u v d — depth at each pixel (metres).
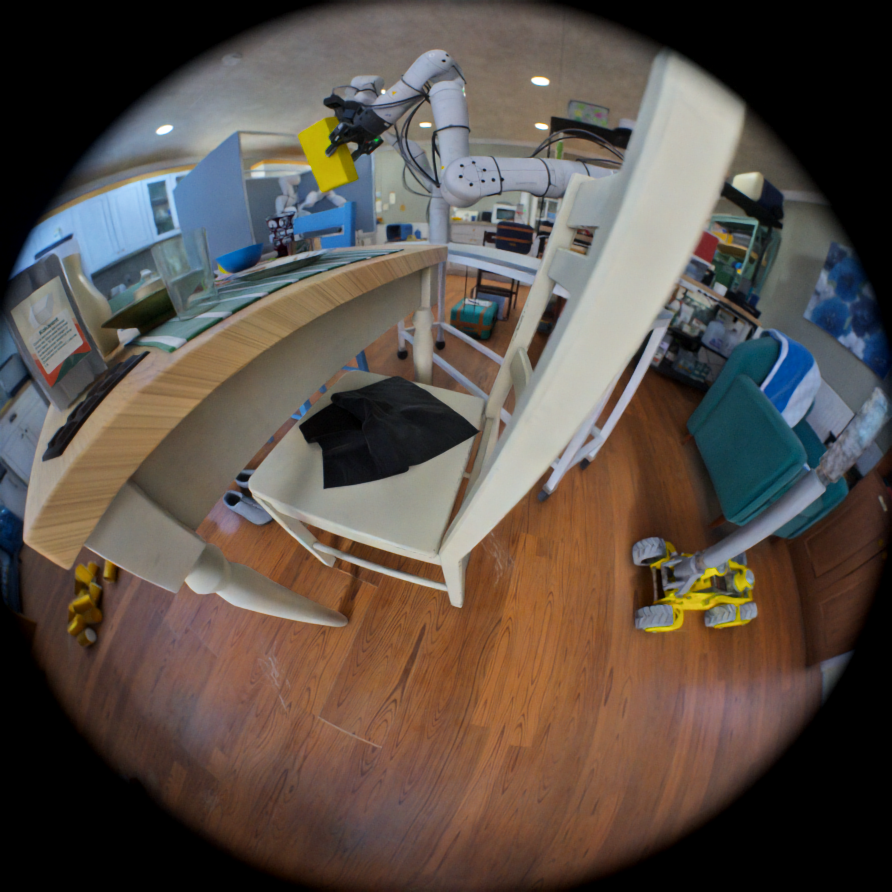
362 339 0.399
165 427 0.116
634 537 0.795
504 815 0.214
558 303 1.428
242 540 0.748
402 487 0.413
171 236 1.225
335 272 0.249
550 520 0.861
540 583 0.709
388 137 0.551
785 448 0.399
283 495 0.390
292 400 0.290
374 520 0.372
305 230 0.716
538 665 0.538
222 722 0.315
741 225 0.843
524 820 0.192
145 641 0.387
